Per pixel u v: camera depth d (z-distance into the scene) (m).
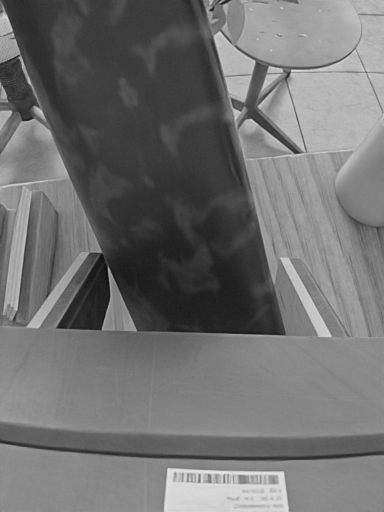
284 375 0.064
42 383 0.061
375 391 0.061
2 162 1.169
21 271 0.256
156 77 0.082
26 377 0.062
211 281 0.105
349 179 0.322
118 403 0.059
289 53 0.774
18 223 0.265
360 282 0.328
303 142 1.249
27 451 0.053
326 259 0.332
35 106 1.106
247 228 0.100
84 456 0.053
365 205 0.318
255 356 0.068
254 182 0.350
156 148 0.090
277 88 1.306
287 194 0.348
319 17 0.821
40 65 0.088
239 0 0.331
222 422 0.056
